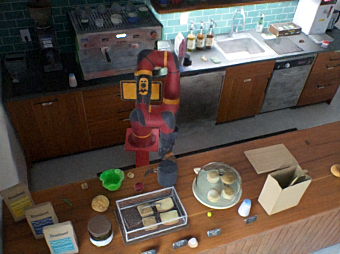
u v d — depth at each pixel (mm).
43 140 3071
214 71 3170
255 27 3752
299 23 3745
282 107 3985
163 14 3247
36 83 2780
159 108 2174
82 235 1782
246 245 2035
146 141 2429
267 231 1870
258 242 2071
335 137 2461
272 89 3694
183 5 3075
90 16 2820
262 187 2083
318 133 2484
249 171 2174
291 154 2285
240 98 3603
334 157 2309
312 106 4230
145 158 2582
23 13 2810
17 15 2805
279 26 3745
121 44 2745
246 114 3829
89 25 2612
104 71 2805
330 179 2160
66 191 1984
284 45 3500
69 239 1597
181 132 3589
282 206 1921
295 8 3760
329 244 2656
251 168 2195
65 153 3278
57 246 1604
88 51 2845
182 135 3629
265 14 3675
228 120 3887
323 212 1972
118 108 3114
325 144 2400
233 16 3412
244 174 2153
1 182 2017
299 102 4019
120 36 2691
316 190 2088
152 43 3005
